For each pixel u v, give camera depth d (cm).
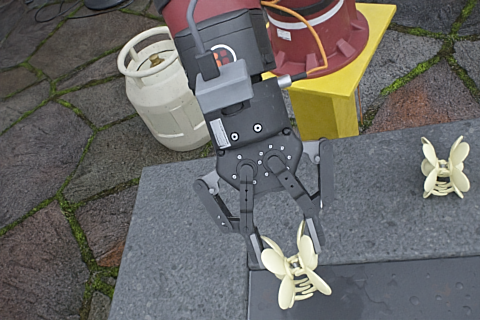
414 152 58.5
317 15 70.2
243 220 40.5
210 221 62.0
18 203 177.8
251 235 40.8
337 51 76.0
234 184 40.0
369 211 55.4
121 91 202.3
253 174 39.5
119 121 189.3
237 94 27.6
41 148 195.0
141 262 61.5
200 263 58.5
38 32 265.9
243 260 56.8
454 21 163.4
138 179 164.2
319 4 68.2
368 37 77.0
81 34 247.1
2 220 174.6
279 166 38.4
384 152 59.9
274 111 36.8
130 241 64.3
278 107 37.2
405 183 56.2
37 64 242.2
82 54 233.4
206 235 60.8
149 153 171.6
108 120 192.5
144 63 154.8
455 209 52.1
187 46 32.8
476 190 52.7
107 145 182.2
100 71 218.1
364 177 58.6
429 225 51.9
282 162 38.3
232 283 55.3
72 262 150.9
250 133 36.2
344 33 75.5
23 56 253.2
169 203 66.4
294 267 41.4
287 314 51.7
